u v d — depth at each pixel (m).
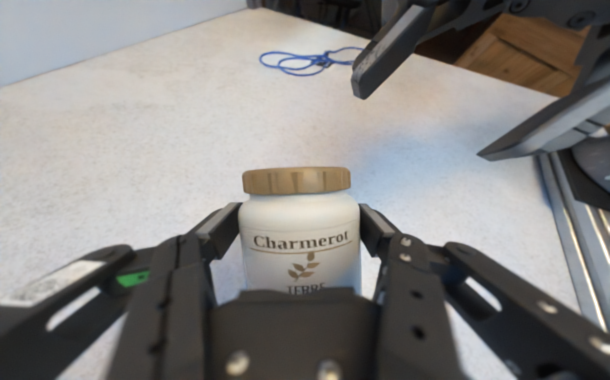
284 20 0.568
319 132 0.326
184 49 0.403
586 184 0.289
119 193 0.220
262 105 0.342
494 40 0.825
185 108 0.310
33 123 0.253
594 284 0.231
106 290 0.050
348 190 0.270
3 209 0.194
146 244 0.196
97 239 0.192
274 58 0.439
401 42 0.068
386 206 0.265
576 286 0.239
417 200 0.279
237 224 0.091
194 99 0.324
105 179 0.227
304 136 0.316
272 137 0.304
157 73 0.347
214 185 0.243
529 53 0.748
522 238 0.270
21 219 0.192
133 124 0.277
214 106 0.322
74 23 0.305
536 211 0.302
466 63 0.949
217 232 0.069
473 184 0.314
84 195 0.213
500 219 0.283
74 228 0.194
